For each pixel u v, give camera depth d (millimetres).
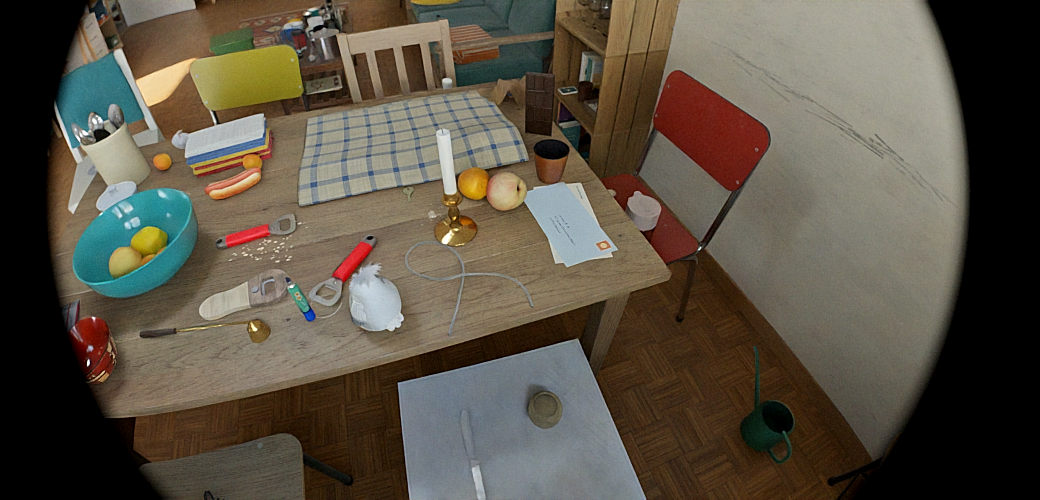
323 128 1083
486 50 2256
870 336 987
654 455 1121
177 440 1110
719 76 1375
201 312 636
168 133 2535
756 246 1370
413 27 1495
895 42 789
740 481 1046
